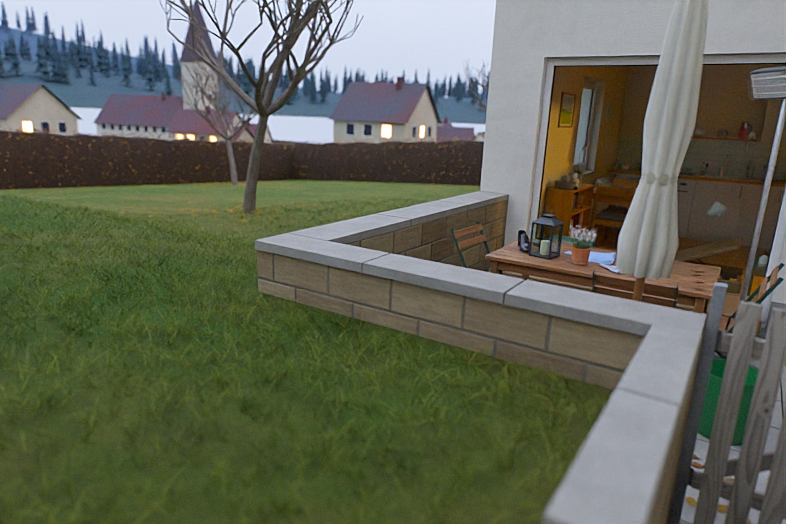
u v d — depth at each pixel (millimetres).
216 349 2387
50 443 1691
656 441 1283
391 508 1471
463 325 2489
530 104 5102
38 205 5851
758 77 3488
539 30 4936
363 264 2699
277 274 3056
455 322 2504
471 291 2408
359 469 1601
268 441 1744
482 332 2440
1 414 1835
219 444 1718
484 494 1541
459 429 1855
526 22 4982
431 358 2386
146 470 1584
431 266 2683
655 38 4470
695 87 2261
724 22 4210
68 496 1469
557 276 3474
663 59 2301
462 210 4558
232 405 1945
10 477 1533
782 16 4022
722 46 4244
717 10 4219
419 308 2594
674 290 2799
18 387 2009
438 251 4321
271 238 3124
